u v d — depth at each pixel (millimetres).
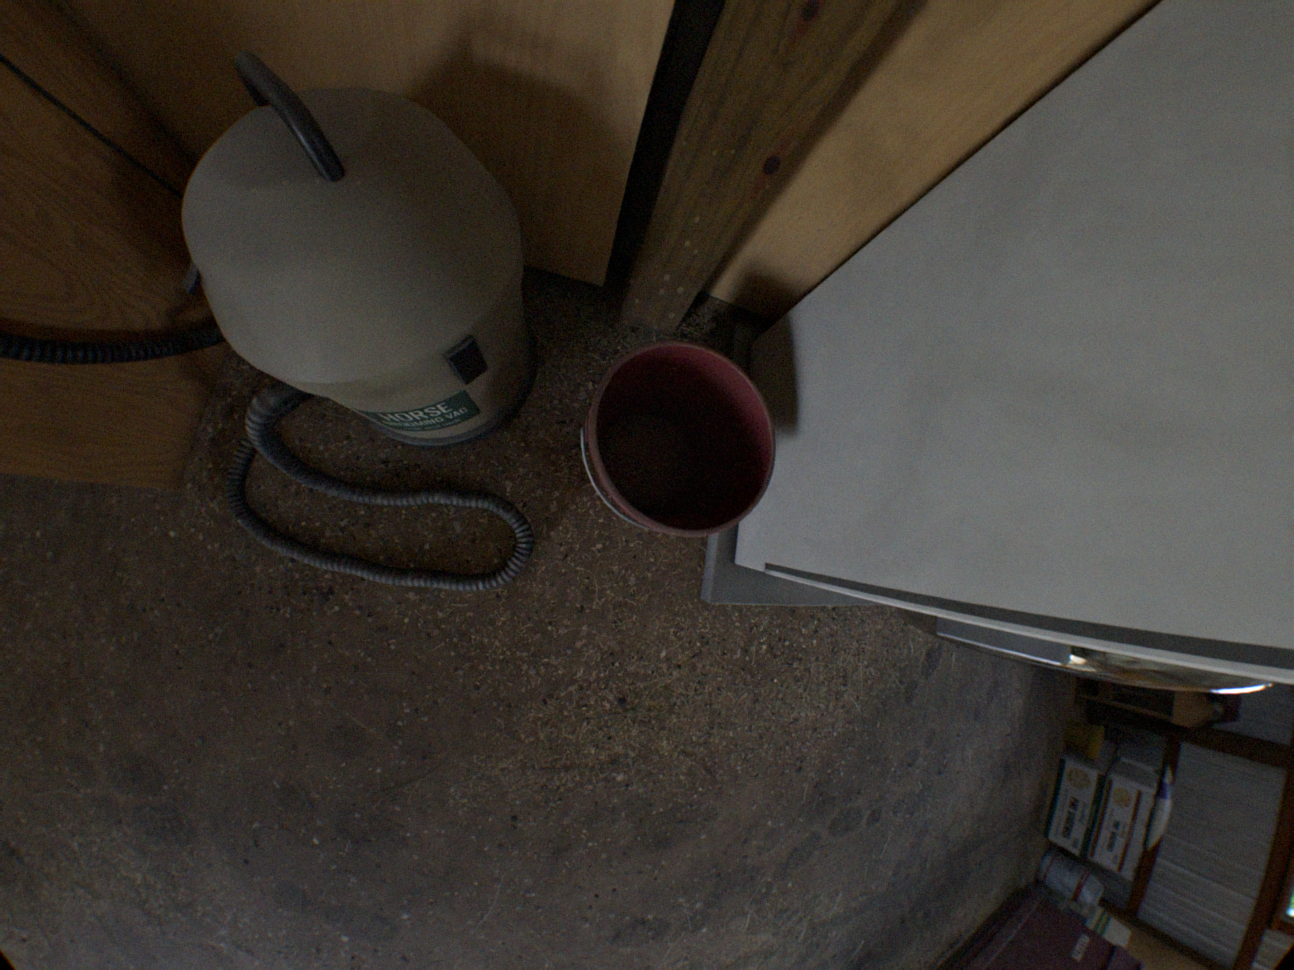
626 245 653
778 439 557
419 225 190
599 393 389
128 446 276
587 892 472
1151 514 114
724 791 599
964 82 212
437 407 357
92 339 201
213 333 351
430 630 492
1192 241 85
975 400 245
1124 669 139
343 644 441
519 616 543
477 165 234
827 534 406
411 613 487
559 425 618
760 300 691
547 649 548
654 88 343
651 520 385
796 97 231
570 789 511
